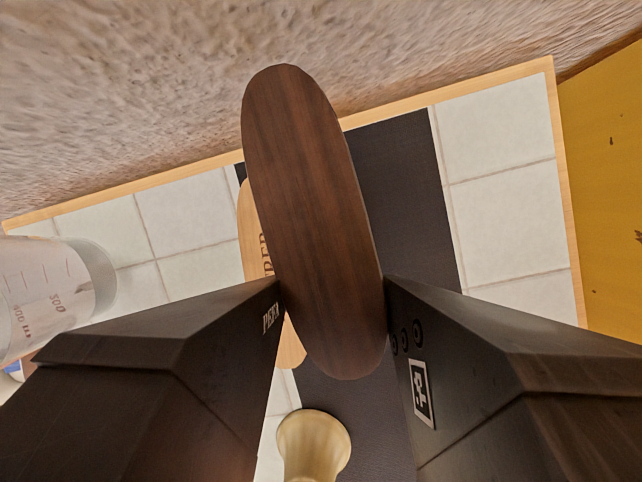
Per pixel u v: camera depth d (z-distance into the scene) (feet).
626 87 0.739
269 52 0.434
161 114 0.540
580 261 1.013
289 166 0.334
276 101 0.329
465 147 0.668
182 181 0.755
